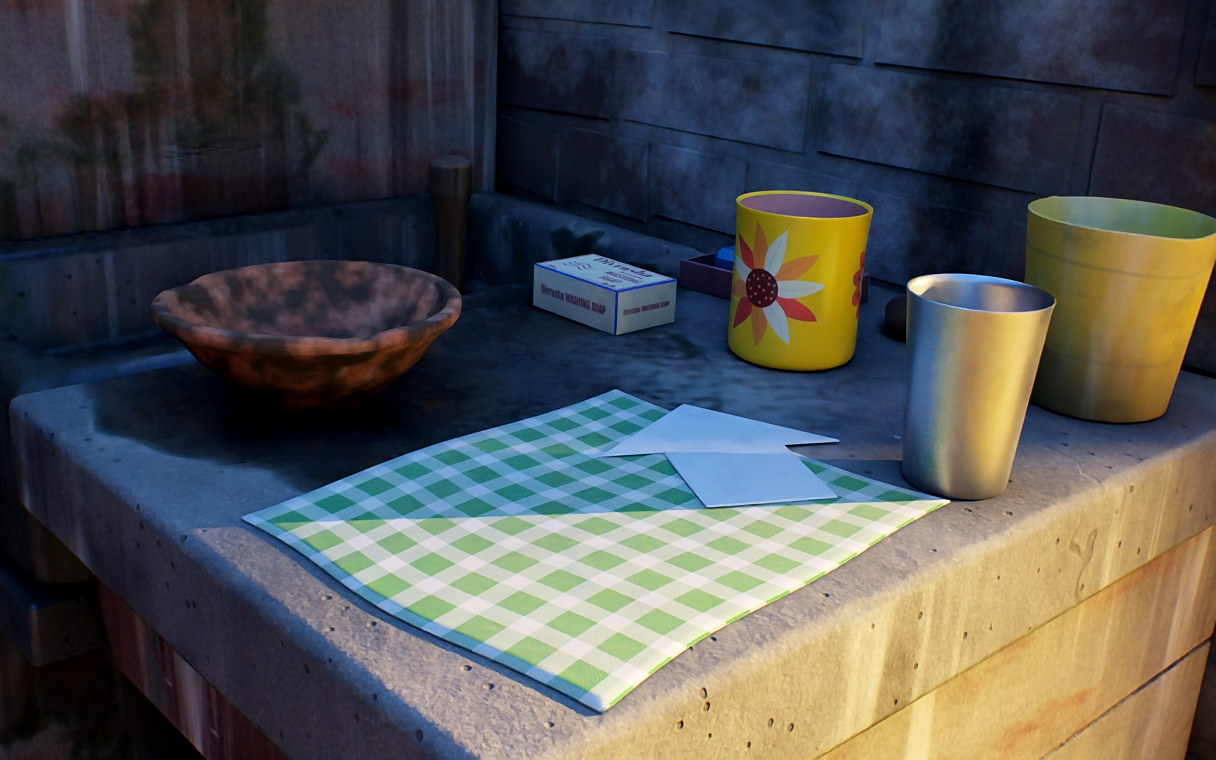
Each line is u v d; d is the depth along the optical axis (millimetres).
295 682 509
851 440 718
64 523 687
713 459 675
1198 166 844
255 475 636
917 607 569
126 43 1093
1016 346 613
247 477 633
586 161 1289
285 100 1205
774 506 627
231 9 1146
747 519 612
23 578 804
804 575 559
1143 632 803
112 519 630
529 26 1317
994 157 952
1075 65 893
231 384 706
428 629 502
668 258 1099
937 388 629
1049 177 923
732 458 678
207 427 692
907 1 981
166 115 1133
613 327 879
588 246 1196
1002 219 960
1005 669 682
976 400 623
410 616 511
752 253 812
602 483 644
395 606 518
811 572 562
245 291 777
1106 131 886
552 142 1322
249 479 631
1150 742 868
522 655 488
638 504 622
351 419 713
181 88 1135
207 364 690
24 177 1067
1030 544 627
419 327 682
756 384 800
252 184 1206
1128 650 794
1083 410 762
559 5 1275
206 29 1136
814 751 543
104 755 1130
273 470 643
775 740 519
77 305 1073
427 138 1323
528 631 504
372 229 1247
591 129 1277
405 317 776
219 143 1173
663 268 1080
